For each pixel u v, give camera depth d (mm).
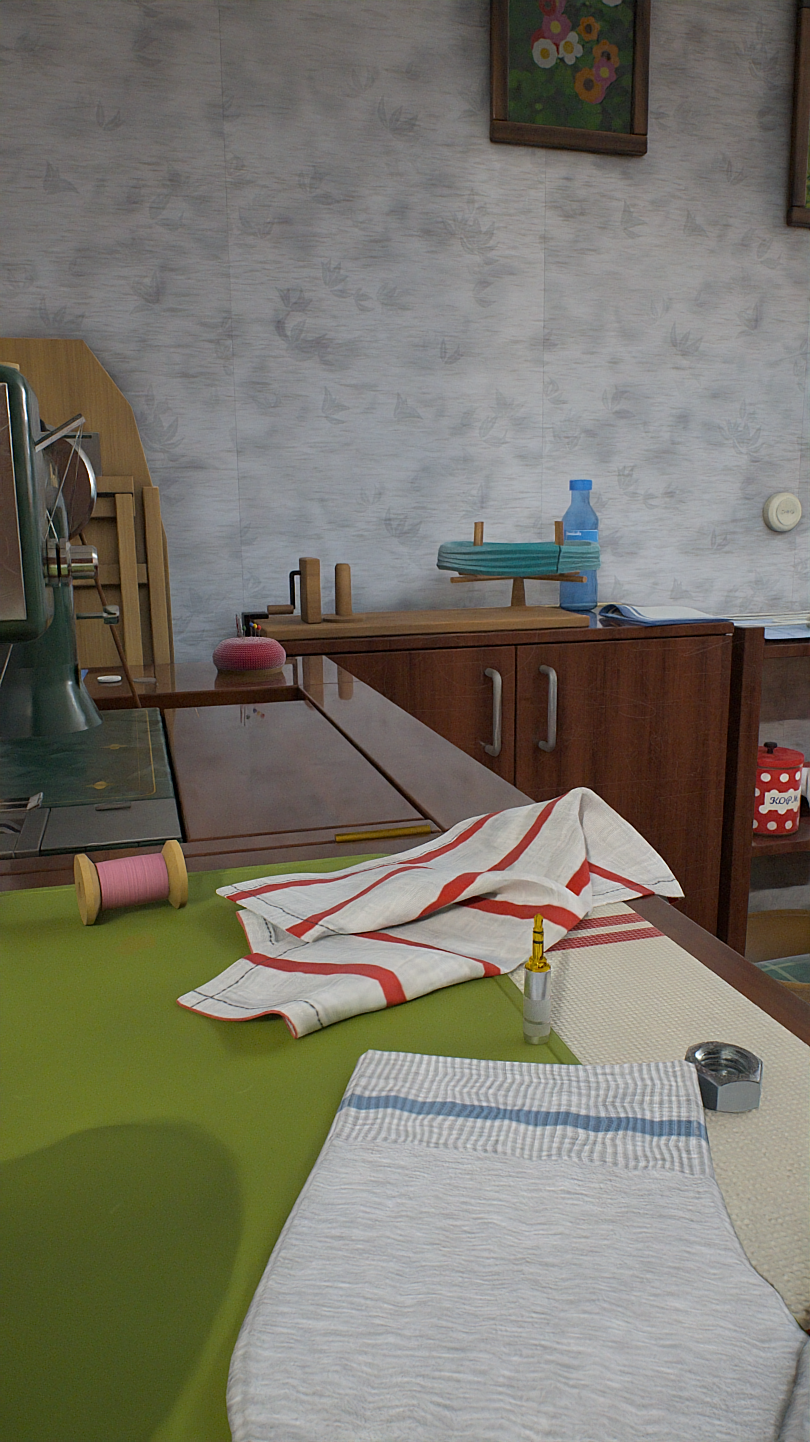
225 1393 183
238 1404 174
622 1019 322
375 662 1339
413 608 1723
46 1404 180
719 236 1744
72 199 1460
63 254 1471
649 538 1819
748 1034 312
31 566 477
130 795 584
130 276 1502
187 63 1466
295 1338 187
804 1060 296
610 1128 253
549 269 1673
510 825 467
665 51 1655
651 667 1454
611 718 1452
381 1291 199
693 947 375
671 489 1812
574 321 1702
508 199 1632
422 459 1677
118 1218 230
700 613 1530
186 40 1460
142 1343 194
